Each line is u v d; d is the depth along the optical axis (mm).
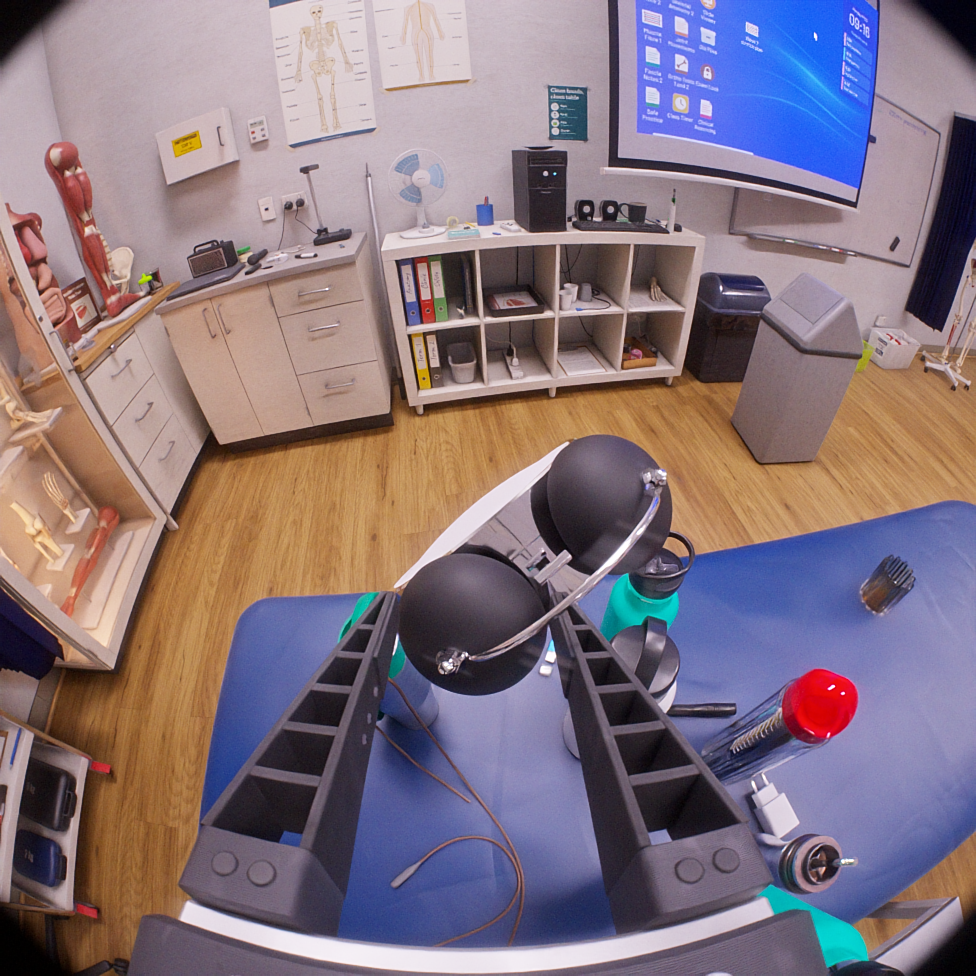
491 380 2154
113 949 462
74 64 773
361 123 1464
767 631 558
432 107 1467
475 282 1809
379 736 497
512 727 501
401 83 1362
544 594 150
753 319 1970
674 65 1092
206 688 1168
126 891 622
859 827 319
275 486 1872
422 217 1686
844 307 1221
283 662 576
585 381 2173
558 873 363
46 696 1001
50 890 471
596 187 1826
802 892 203
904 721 401
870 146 1541
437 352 2001
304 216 1718
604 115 1560
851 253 2059
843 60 1069
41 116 821
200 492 1877
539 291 2091
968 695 386
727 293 1907
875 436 1912
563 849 384
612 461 138
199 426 1970
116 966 403
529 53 1323
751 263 2176
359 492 1810
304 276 1493
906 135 1424
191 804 880
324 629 617
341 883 56
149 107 1110
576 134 1624
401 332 1841
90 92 920
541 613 136
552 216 1582
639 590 374
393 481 1847
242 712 514
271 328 1610
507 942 305
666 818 68
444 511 1705
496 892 350
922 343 2737
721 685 511
